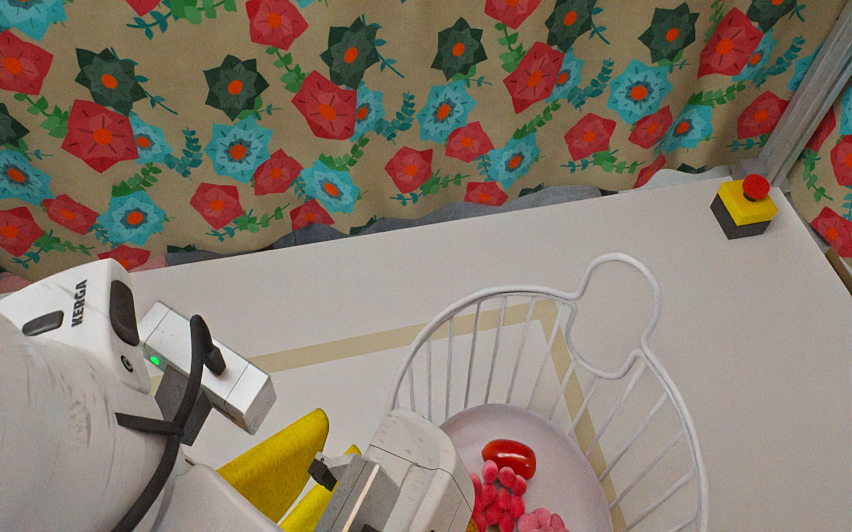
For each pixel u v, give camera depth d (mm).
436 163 920
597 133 941
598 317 879
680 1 766
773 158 978
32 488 182
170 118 753
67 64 691
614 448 769
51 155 756
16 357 181
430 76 793
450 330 603
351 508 293
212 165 817
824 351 845
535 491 733
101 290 269
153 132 773
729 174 2244
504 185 968
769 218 933
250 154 825
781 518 719
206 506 281
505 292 593
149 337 324
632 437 606
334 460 403
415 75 782
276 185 892
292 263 939
